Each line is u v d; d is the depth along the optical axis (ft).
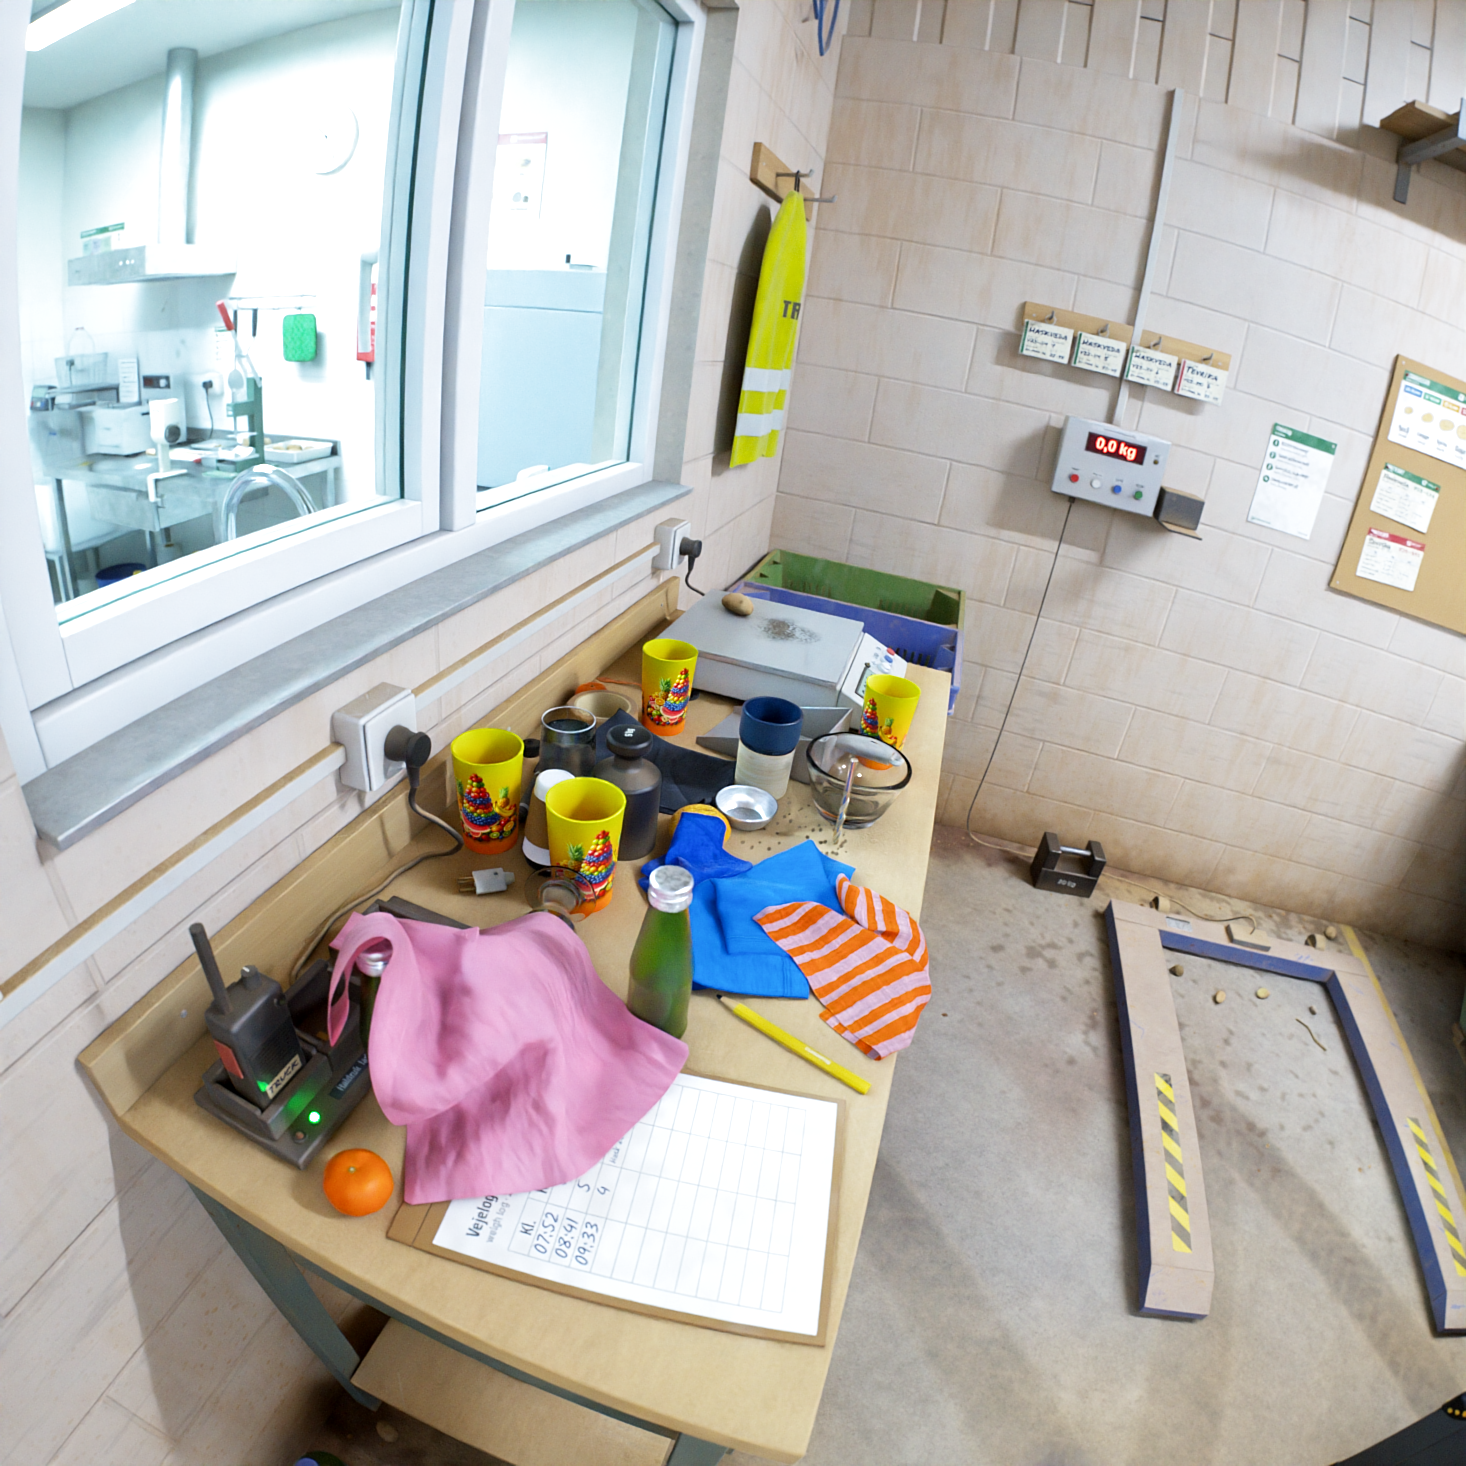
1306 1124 5.242
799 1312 1.536
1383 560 6.105
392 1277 1.479
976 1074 5.724
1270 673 6.989
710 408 5.212
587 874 2.593
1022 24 5.188
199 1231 2.045
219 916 2.042
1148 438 6.234
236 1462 2.202
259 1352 2.386
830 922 2.679
